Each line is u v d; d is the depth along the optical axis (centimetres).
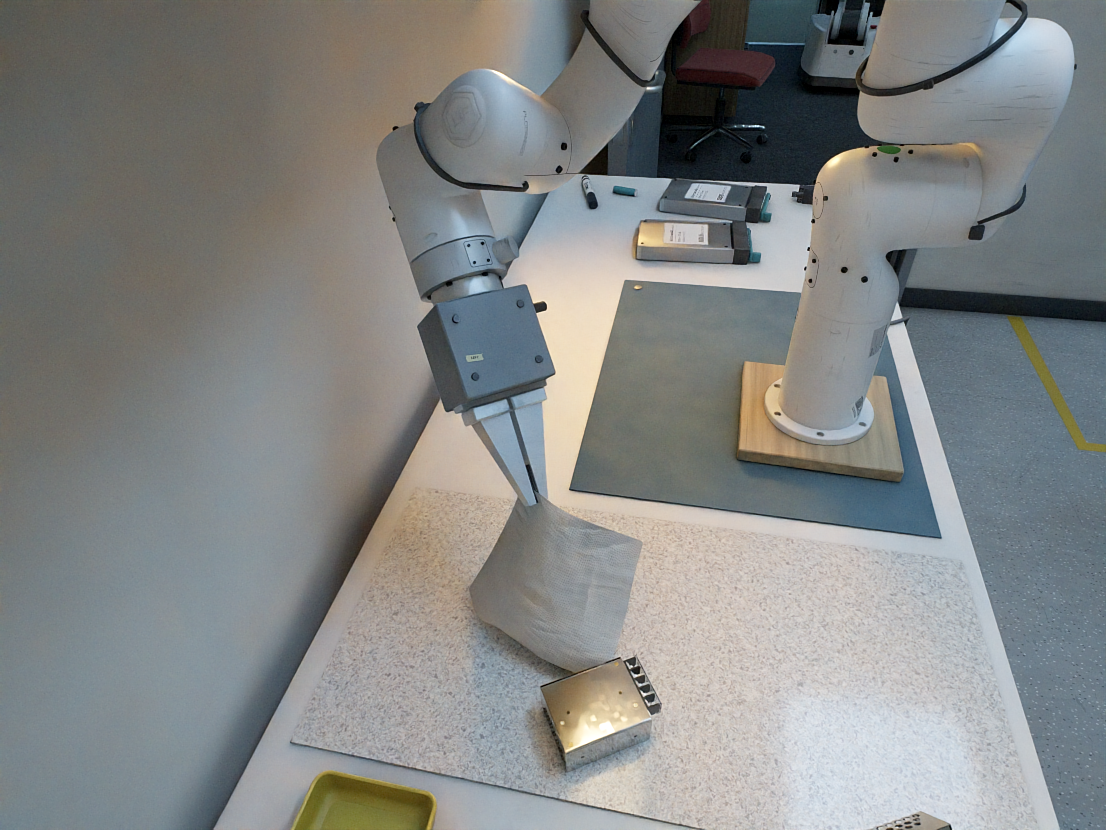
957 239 65.9
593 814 53.1
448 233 54.4
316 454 66.4
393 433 83.8
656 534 73.3
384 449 81.7
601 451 83.3
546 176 57.1
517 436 57.9
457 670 62.2
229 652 56.3
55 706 40.3
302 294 61.0
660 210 134.0
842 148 400.7
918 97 56.2
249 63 50.8
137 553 45.3
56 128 36.4
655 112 221.0
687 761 55.5
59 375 38.2
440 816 53.3
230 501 54.2
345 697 60.6
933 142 60.2
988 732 56.5
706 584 68.3
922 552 70.7
